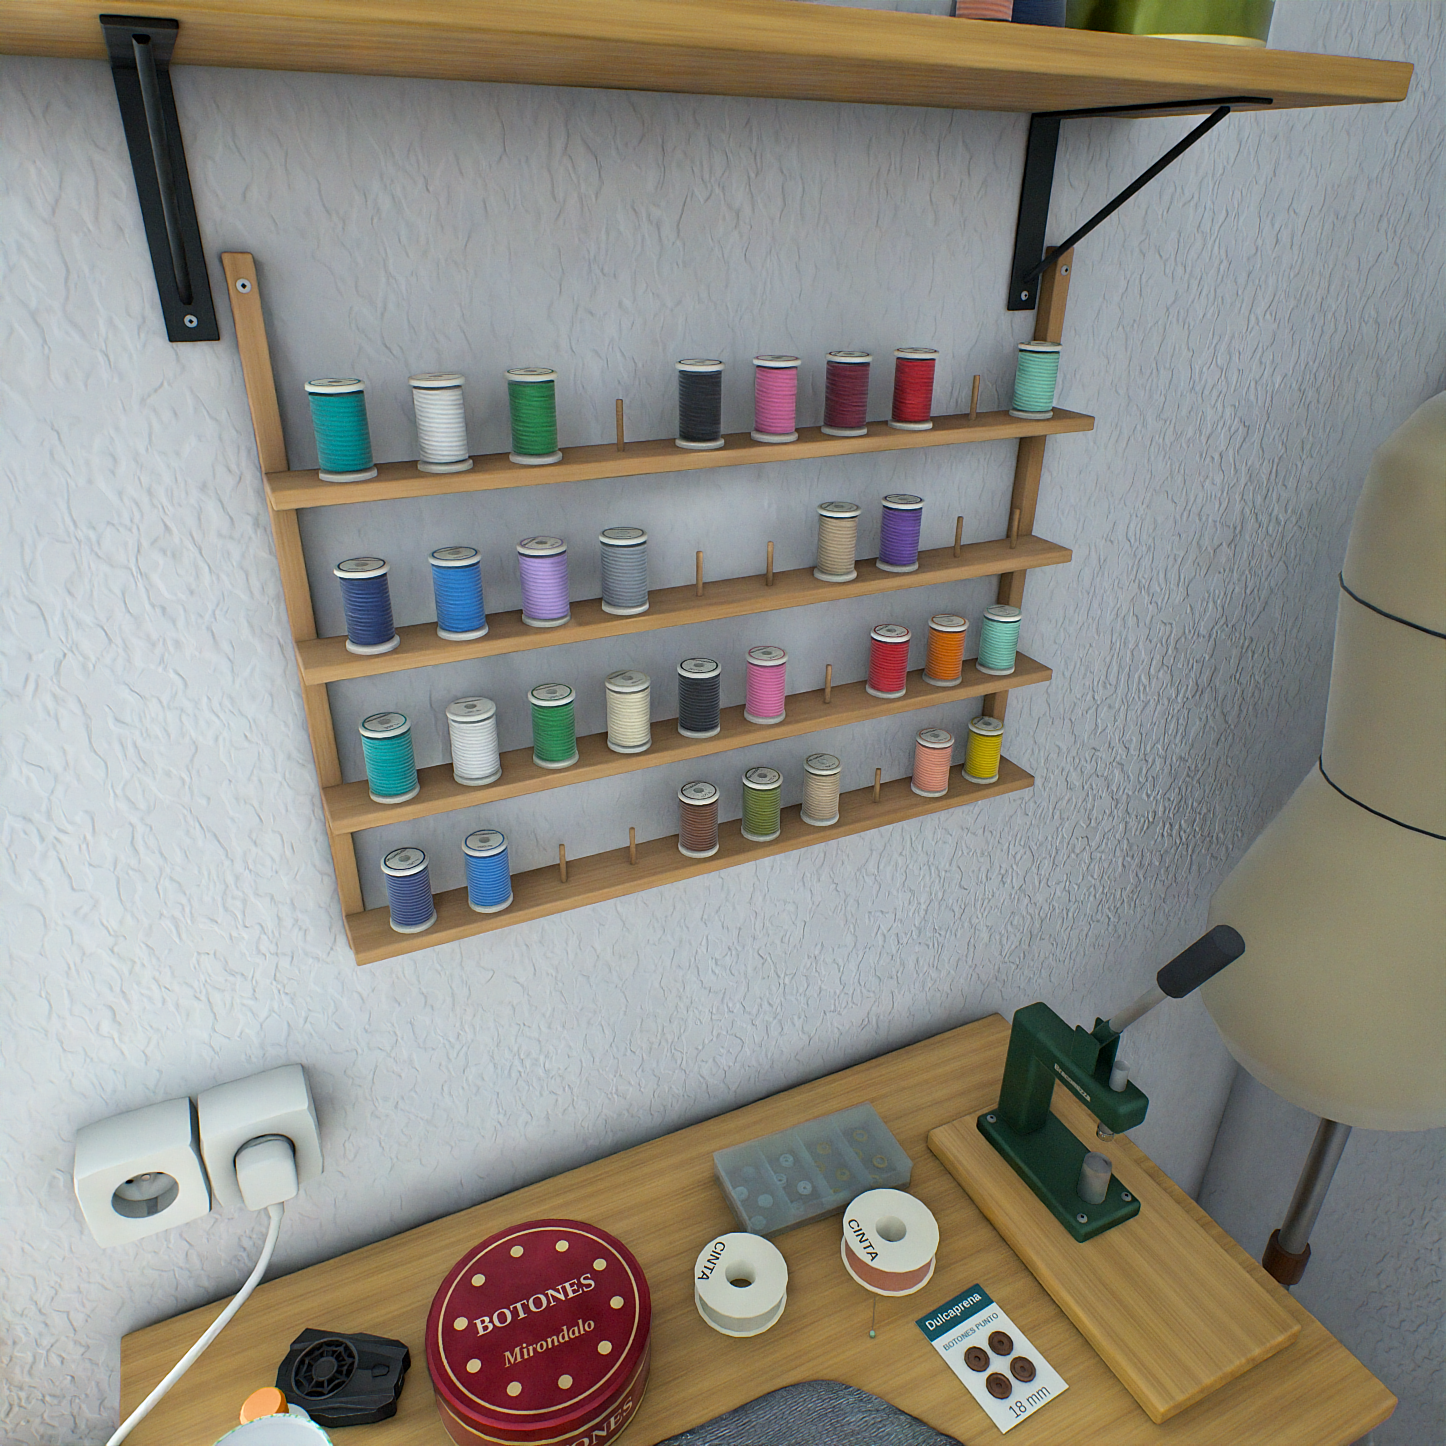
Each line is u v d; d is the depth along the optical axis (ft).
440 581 1.995
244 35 1.303
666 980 2.895
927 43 1.472
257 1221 2.620
